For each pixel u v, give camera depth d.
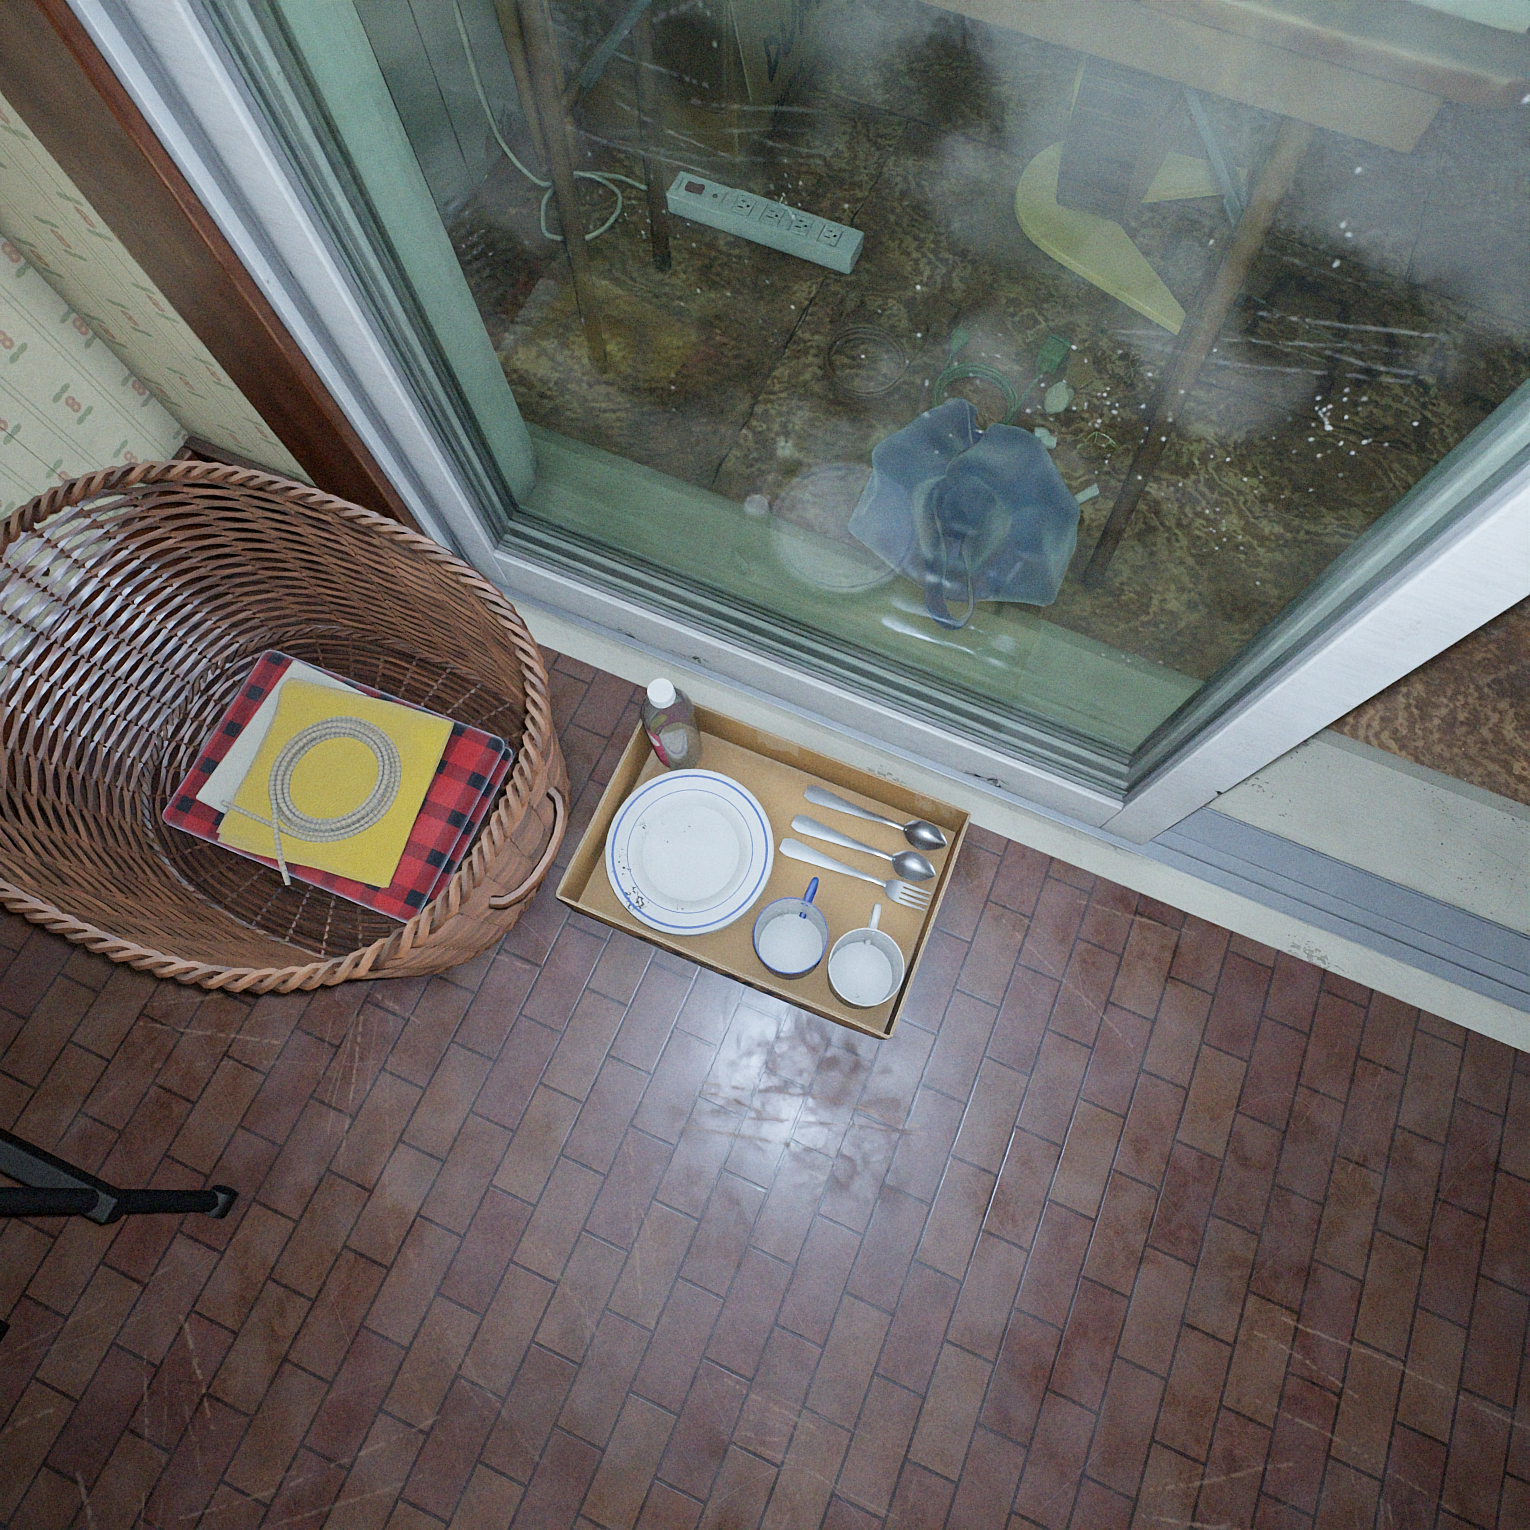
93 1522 0.894
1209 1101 1.035
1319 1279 0.981
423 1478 0.910
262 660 1.114
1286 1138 1.025
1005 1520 0.909
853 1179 1.003
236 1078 1.023
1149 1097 1.035
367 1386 0.934
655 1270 0.972
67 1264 0.962
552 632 1.193
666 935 1.077
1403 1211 1.004
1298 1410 0.943
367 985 1.057
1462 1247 0.994
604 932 1.081
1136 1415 0.939
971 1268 0.978
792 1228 0.987
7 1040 1.030
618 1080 1.030
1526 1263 0.990
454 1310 0.956
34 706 0.980
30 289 0.894
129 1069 1.023
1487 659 1.214
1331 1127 1.029
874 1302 0.966
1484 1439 0.939
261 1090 1.019
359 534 0.945
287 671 1.101
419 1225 0.980
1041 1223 0.993
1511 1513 0.919
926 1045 1.048
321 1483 0.907
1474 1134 1.030
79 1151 0.996
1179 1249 0.988
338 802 1.047
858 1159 1.009
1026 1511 0.912
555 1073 1.031
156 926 0.893
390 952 0.778
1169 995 1.071
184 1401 0.926
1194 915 1.101
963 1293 0.971
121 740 1.143
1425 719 1.186
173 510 0.970
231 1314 0.951
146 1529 0.893
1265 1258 0.987
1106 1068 1.044
